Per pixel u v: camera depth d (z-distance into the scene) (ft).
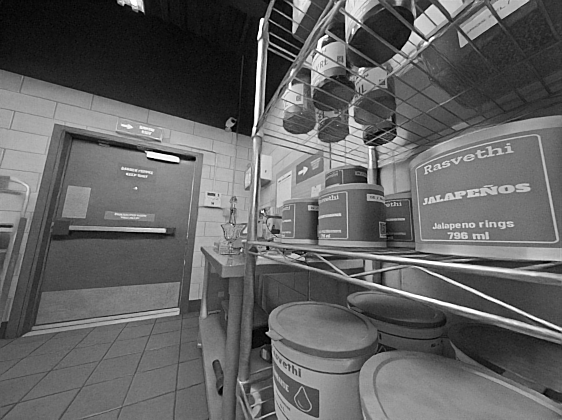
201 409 2.445
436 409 0.544
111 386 2.781
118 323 4.749
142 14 5.862
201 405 2.502
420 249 0.516
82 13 5.181
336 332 0.980
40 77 4.651
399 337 1.137
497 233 0.367
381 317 1.186
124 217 5.269
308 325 1.052
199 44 6.575
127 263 5.182
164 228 5.545
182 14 5.919
